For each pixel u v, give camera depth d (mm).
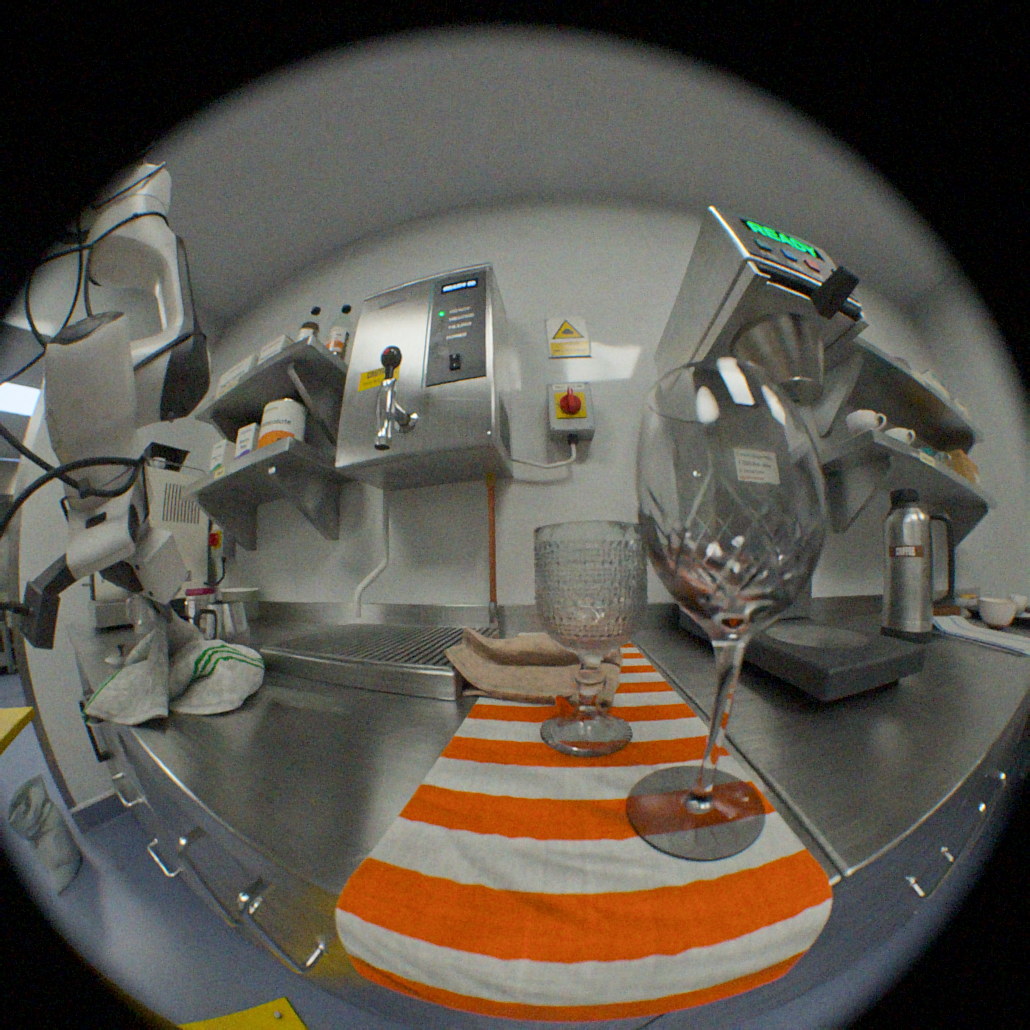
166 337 116
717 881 73
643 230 553
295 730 222
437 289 492
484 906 83
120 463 97
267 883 127
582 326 636
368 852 109
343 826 125
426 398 510
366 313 531
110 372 62
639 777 166
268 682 327
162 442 838
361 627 557
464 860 111
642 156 302
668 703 271
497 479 709
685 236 523
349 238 731
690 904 66
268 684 320
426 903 82
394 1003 138
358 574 793
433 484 727
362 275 763
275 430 581
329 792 152
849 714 153
